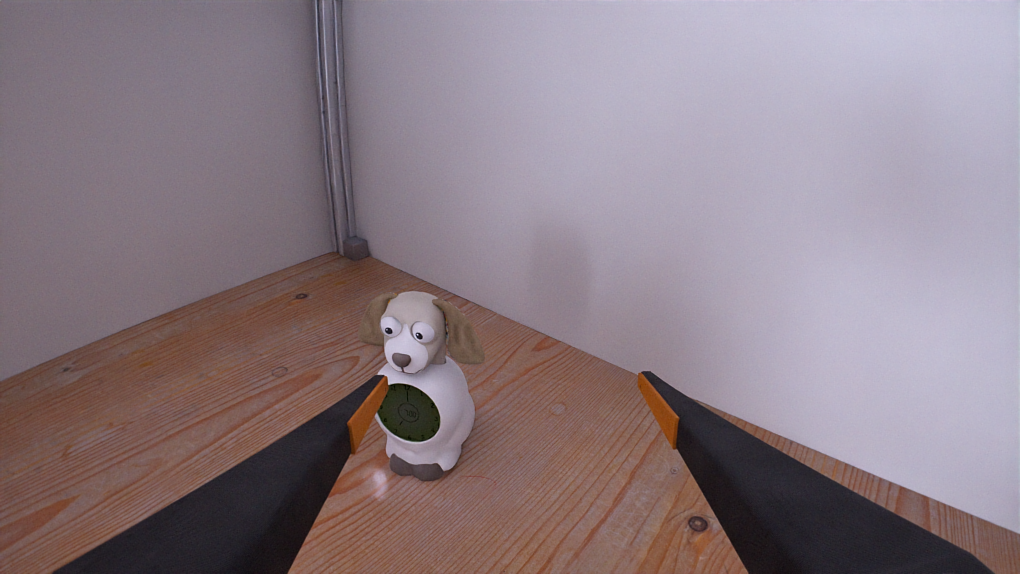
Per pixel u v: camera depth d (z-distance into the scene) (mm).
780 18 432
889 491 499
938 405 454
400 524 459
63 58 522
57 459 461
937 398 453
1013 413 403
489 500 494
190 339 709
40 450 467
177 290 779
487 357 722
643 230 616
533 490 509
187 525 77
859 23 390
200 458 503
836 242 477
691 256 588
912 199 415
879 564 66
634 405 640
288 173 889
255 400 601
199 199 765
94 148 600
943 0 337
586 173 637
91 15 531
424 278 926
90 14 530
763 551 82
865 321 482
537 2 587
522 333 784
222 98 739
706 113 516
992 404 415
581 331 736
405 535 448
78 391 571
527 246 743
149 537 72
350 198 979
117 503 428
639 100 557
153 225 712
